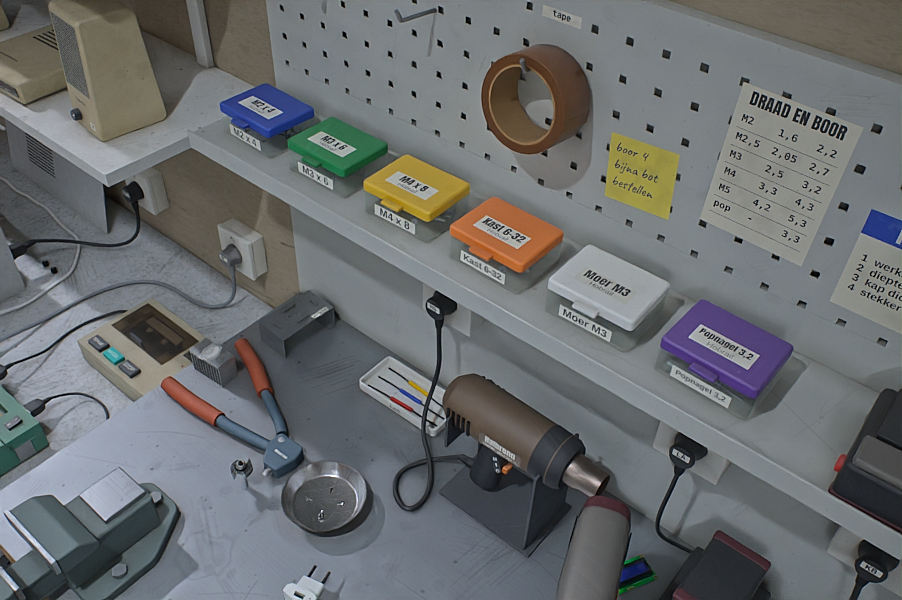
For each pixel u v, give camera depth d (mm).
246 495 1118
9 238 1694
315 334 1349
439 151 1016
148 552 1033
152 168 1598
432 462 1169
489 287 880
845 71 660
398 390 1262
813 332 801
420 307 1212
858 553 847
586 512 853
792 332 816
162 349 1418
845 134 684
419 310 1218
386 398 1230
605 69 803
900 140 659
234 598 1009
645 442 1041
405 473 1153
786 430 749
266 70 1202
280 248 1440
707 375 746
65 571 942
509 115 865
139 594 1008
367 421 1219
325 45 1054
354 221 957
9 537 1059
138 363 1384
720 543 974
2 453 1247
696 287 865
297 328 1298
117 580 1004
